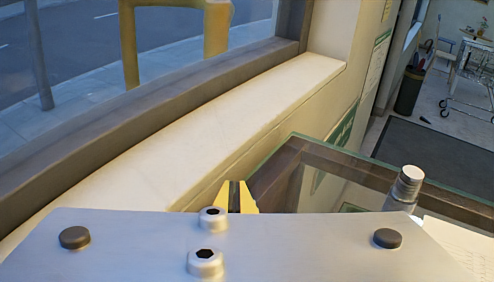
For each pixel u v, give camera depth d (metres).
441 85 4.221
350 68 0.900
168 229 0.056
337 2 0.763
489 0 5.256
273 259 0.053
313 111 0.695
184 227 0.058
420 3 5.380
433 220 0.411
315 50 0.854
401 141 2.574
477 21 5.559
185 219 0.061
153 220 0.059
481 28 5.092
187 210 0.341
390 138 2.580
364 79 1.213
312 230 0.064
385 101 2.816
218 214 0.060
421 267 0.054
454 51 6.048
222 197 0.128
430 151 2.528
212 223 0.058
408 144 2.554
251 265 0.050
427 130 2.854
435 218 0.415
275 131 0.522
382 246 0.060
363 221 0.071
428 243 0.063
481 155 2.659
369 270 0.052
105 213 0.058
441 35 5.983
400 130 2.741
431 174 2.242
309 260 0.054
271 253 0.054
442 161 2.430
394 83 3.135
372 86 1.487
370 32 0.996
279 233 0.061
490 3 5.278
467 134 2.990
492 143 2.944
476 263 0.356
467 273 0.053
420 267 0.054
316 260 0.054
